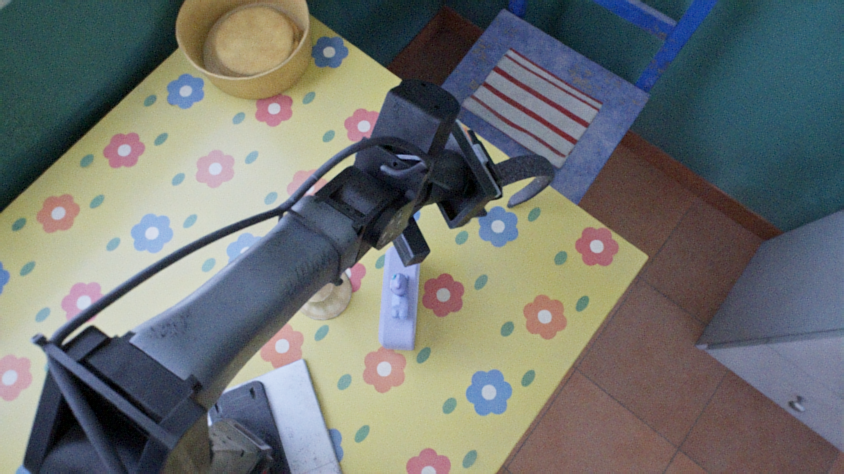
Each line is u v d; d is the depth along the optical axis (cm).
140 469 27.8
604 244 76.5
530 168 63.5
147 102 83.0
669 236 154.4
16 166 79.2
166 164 80.2
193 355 30.1
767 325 118.0
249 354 34.3
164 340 30.2
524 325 73.5
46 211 78.3
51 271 75.8
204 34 85.0
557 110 114.7
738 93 119.0
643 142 154.1
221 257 76.3
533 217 77.7
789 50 103.1
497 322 73.6
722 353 132.3
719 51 113.6
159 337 30.2
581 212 77.9
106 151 80.8
